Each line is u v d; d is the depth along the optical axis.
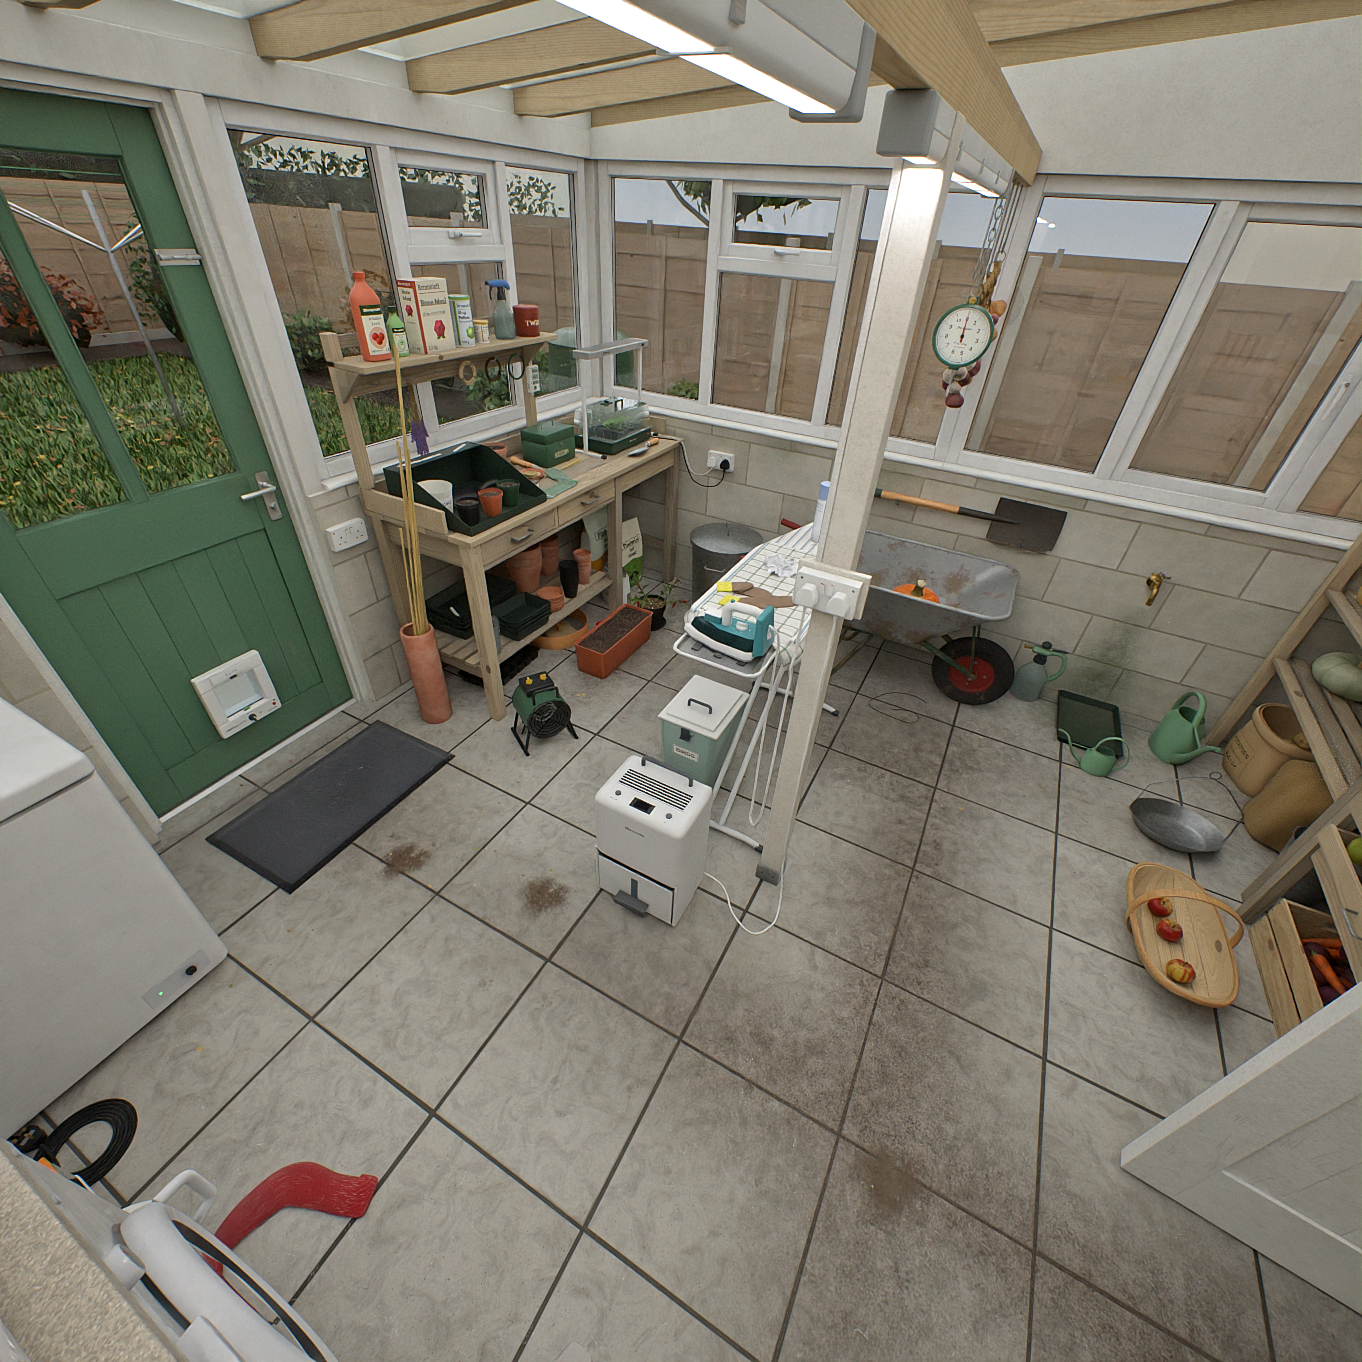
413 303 2.125
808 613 1.883
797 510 3.287
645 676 3.048
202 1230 1.078
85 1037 1.504
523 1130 1.525
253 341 1.929
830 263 2.701
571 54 1.812
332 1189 1.404
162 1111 1.517
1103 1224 1.439
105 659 1.913
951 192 2.388
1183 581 2.628
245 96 1.707
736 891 2.101
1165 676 2.851
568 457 2.946
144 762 2.100
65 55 1.402
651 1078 1.631
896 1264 1.362
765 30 0.424
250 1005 1.724
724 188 2.742
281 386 2.029
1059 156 2.171
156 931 1.575
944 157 0.972
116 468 1.786
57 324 1.583
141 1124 1.494
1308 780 2.253
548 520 2.575
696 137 2.655
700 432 3.321
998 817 2.429
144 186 1.641
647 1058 1.669
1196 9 1.581
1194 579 2.605
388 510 2.311
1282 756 2.445
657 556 3.887
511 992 1.792
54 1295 0.639
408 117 2.109
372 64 1.968
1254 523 2.443
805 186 2.599
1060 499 2.687
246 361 1.950
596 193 3.002
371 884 2.047
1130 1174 1.519
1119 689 2.977
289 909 1.961
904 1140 1.551
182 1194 1.395
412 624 2.497
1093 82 2.046
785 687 3.033
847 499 1.323
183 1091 1.553
